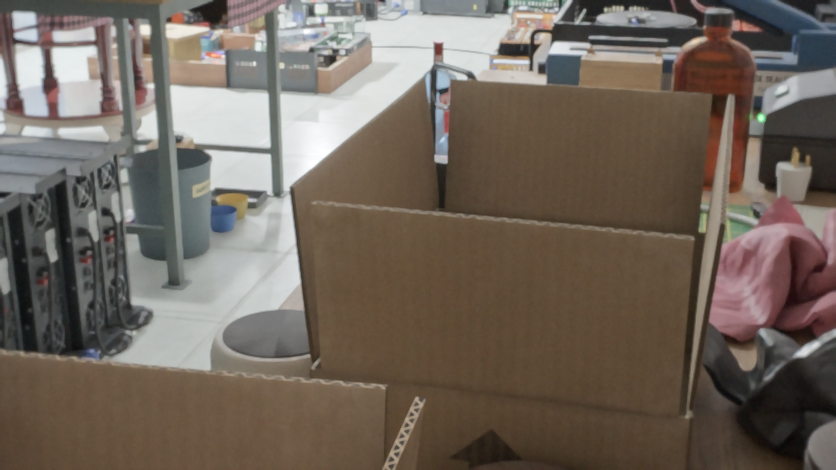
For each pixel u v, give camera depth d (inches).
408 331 25.92
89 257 111.87
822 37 66.88
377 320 26.01
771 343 34.15
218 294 128.55
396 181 33.42
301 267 26.43
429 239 24.81
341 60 227.53
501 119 37.02
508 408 26.06
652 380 24.83
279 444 18.24
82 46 173.44
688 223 36.20
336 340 26.54
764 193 54.18
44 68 190.05
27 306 105.66
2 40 173.56
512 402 25.99
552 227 23.93
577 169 36.74
